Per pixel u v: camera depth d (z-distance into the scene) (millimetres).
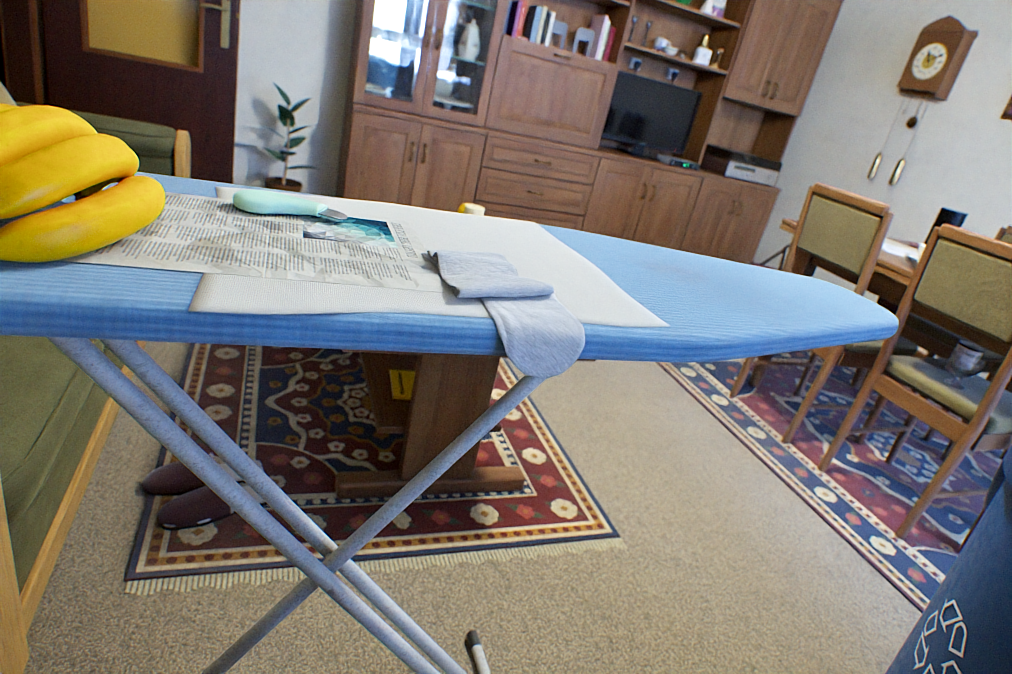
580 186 3950
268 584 1241
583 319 527
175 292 404
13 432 895
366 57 3262
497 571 1416
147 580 1182
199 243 490
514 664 1200
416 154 3508
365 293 473
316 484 1538
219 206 590
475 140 3586
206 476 599
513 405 727
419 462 1544
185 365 1893
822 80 4484
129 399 539
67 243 395
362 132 3355
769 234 4902
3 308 351
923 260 1852
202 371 1884
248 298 419
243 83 3452
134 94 3161
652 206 4210
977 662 790
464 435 732
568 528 1599
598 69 3718
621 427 2164
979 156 3436
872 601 1601
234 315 400
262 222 574
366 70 3291
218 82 3277
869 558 1761
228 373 1907
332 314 429
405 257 572
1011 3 3310
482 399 1520
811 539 1797
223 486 612
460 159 3609
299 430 1725
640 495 1815
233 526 1351
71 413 1046
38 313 358
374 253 563
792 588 1581
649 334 535
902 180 3865
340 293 462
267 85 3497
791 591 1570
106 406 1393
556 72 3642
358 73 3285
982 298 1694
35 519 983
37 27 2908
